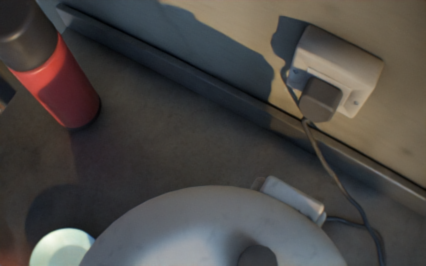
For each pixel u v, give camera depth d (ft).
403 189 1.620
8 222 2.028
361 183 1.833
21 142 2.188
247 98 1.878
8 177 2.122
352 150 1.709
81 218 1.983
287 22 1.285
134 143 2.090
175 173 2.000
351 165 1.754
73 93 1.845
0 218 2.042
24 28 1.391
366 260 1.694
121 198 1.993
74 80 1.803
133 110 2.159
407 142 1.406
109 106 2.188
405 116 1.286
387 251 1.689
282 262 1.038
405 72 1.110
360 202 1.800
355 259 1.706
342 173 1.867
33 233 1.988
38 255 1.894
